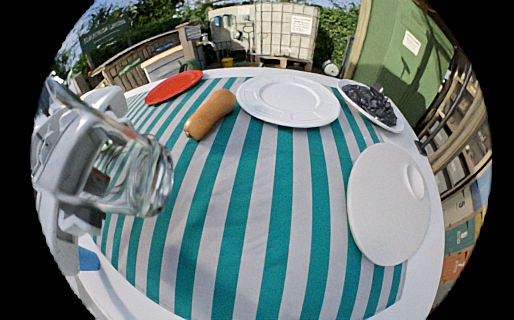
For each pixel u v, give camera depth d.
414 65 0.379
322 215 0.168
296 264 0.132
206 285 0.112
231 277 0.122
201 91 0.360
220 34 2.176
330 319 0.071
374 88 0.283
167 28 1.683
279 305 0.098
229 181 0.199
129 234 0.133
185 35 0.543
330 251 0.138
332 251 0.137
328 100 0.298
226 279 0.120
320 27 1.836
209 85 0.381
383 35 0.401
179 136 0.253
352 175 0.179
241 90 0.312
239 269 0.130
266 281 0.120
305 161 0.217
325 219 0.164
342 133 0.256
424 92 0.486
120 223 0.140
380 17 0.306
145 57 1.067
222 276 0.122
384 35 0.391
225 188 0.192
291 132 0.254
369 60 0.704
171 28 1.789
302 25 1.251
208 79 0.414
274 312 0.091
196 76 0.414
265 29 1.428
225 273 0.125
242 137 0.247
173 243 0.141
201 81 0.409
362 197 0.158
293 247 0.146
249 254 0.142
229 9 1.597
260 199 0.183
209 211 0.172
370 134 0.259
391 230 0.122
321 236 0.151
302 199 0.182
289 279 0.121
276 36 1.514
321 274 0.120
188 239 0.147
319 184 0.194
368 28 0.526
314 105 0.296
